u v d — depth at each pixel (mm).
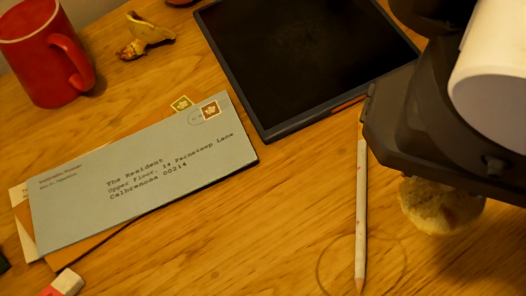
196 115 897
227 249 776
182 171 848
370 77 862
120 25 1066
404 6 369
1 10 1046
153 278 777
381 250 728
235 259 766
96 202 853
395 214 750
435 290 686
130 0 1124
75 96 987
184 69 969
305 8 967
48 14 945
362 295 703
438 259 706
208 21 1002
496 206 724
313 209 780
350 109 853
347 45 905
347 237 748
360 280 704
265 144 850
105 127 940
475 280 681
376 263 721
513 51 282
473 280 682
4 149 965
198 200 827
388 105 491
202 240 792
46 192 881
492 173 395
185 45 999
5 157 955
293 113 858
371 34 906
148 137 897
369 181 784
